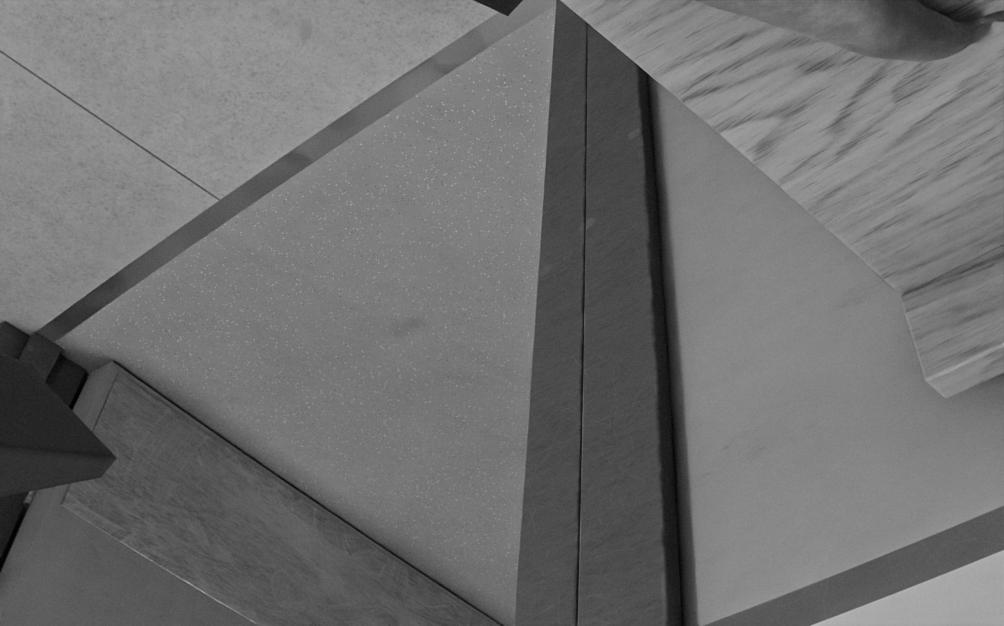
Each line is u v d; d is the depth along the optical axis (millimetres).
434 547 2075
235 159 1560
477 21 1417
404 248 1649
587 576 581
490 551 2077
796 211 700
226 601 1724
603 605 560
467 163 1553
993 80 463
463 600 2176
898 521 500
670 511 585
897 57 430
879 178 497
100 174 1582
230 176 1578
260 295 1713
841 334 604
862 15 403
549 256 823
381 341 1763
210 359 1800
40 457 62
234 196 1600
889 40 417
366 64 1461
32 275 1703
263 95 1495
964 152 486
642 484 603
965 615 447
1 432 61
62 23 1430
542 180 1567
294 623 1807
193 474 1809
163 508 1725
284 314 1735
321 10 1413
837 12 400
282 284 1698
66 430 66
